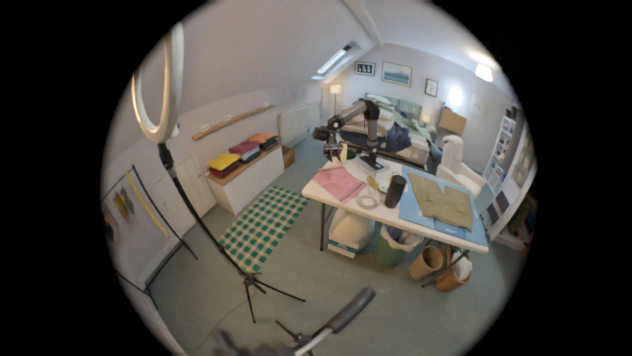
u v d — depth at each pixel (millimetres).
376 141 932
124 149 493
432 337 612
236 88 1387
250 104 1772
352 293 1052
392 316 860
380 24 1342
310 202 1843
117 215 488
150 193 882
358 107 758
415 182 915
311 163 2523
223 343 51
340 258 1304
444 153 1486
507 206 938
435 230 629
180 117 989
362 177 957
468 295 787
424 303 886
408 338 677
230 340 60
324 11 851
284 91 2253
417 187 874
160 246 1025
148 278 775
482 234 550
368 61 2746
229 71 1042
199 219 360
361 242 1174
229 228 1499
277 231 1515
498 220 1129
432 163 2256
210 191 1634
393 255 1060
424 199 787
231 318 809
